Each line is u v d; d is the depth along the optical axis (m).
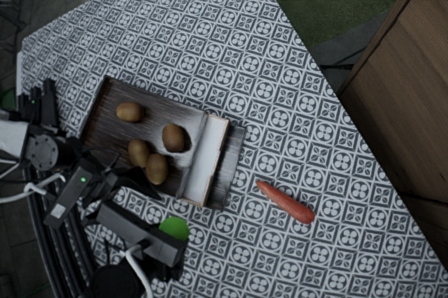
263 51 0.707
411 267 0.447
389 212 0.517
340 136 0.605
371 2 1.805
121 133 0.522
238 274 0.440
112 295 0.159
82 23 0.730
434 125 0.536
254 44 0.716
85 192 0.291
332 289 0.428
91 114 0.525
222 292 0.415
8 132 0.273
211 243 0.472
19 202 0.991
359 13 1.757
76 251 0.391
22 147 0.283
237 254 0.464
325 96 0.653
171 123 0.518
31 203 0.425
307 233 0.494
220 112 0.624
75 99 0.608
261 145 0.590
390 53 0.588
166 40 0.713
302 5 1.770
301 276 0.444
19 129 0.291
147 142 0.519
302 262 0.461
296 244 0.481
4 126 0.271
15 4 1.651
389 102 0.702
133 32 0.721
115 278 0.177
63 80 0.632
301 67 0.689
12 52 1.464
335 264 0.459
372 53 0.677
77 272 0.375
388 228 0.498
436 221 0.641
